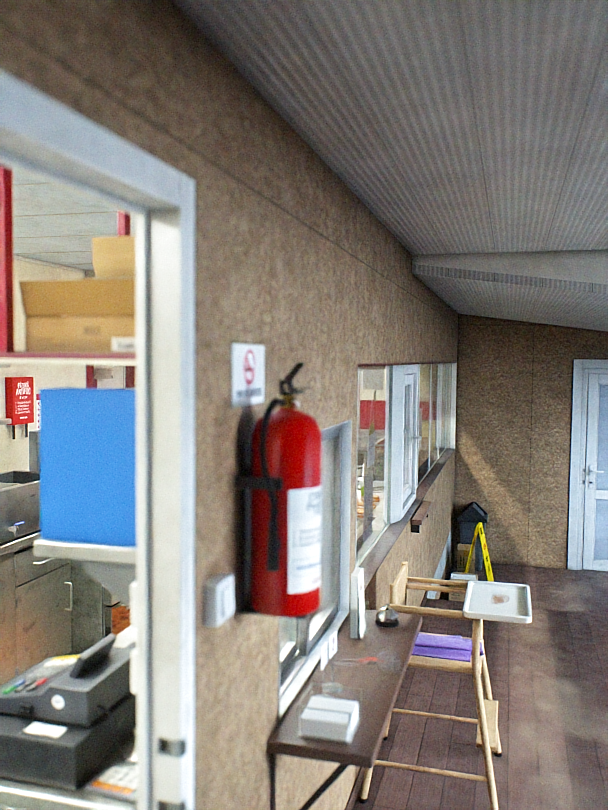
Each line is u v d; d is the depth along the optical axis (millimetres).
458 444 7849
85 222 3326
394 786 3012
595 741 3384
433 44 1388
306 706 1829
